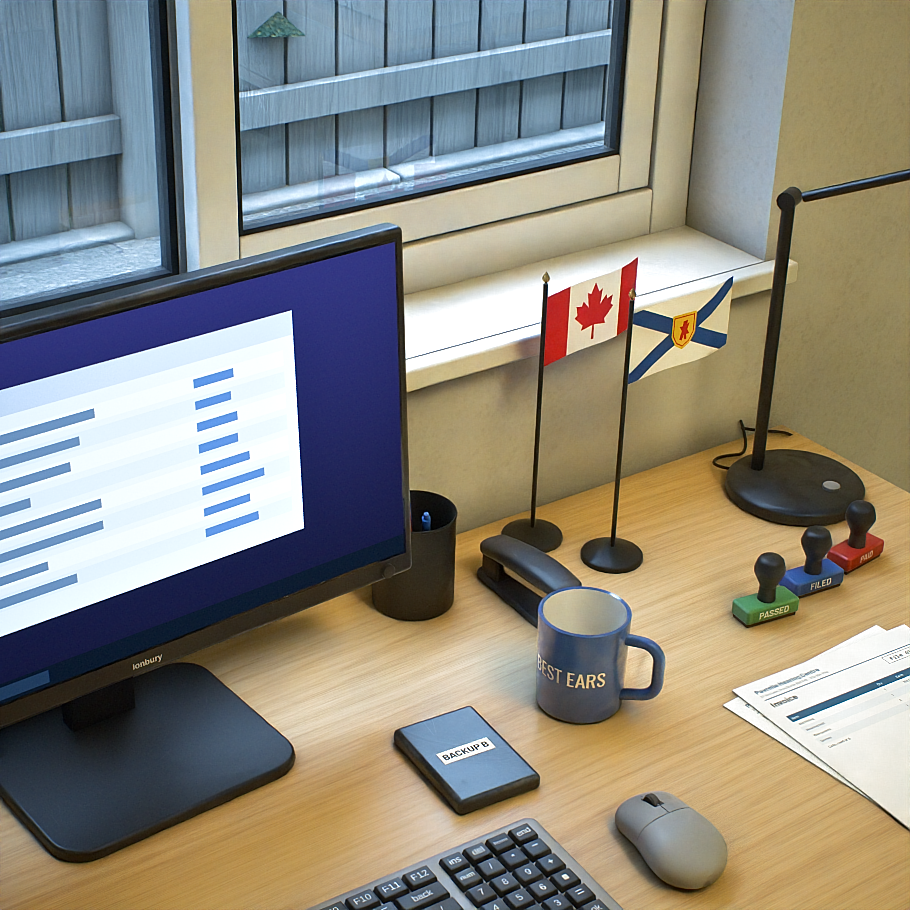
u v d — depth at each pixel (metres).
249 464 1.466
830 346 2.152
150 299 1.358
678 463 2.044
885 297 2.176
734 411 2.096
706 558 1.863
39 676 1.405
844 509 1.930
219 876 1.420
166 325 1.374
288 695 1.633
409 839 1.465
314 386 1.482
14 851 1.440
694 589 1.810
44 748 1.537
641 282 1.956
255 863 1.434
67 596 1.397
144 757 1.530
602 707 1.600
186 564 1.459
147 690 1.614
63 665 1.415
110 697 1.569
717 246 2.055
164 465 1.414
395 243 1.488
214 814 1.485
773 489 1.957
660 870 1.414
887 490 2.001
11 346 1.297
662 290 1.938
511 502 1.938
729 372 2.063
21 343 1.302
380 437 1.545
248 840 1.458
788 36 1.906
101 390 1.356
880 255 2.138
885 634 1.740
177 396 1.401
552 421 1.926
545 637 1.582
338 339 1.482
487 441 1.881
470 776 1.514
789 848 1.468
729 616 1.768
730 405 2.087
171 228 1.766
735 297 1.980
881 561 1.867
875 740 1.592
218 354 1.412
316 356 1.474
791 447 2.086
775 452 2.033
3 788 1.490
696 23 1.996
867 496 1.988
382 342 1.513
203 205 1.726
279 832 1.468
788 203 1.844
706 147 2.052
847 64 1.972
